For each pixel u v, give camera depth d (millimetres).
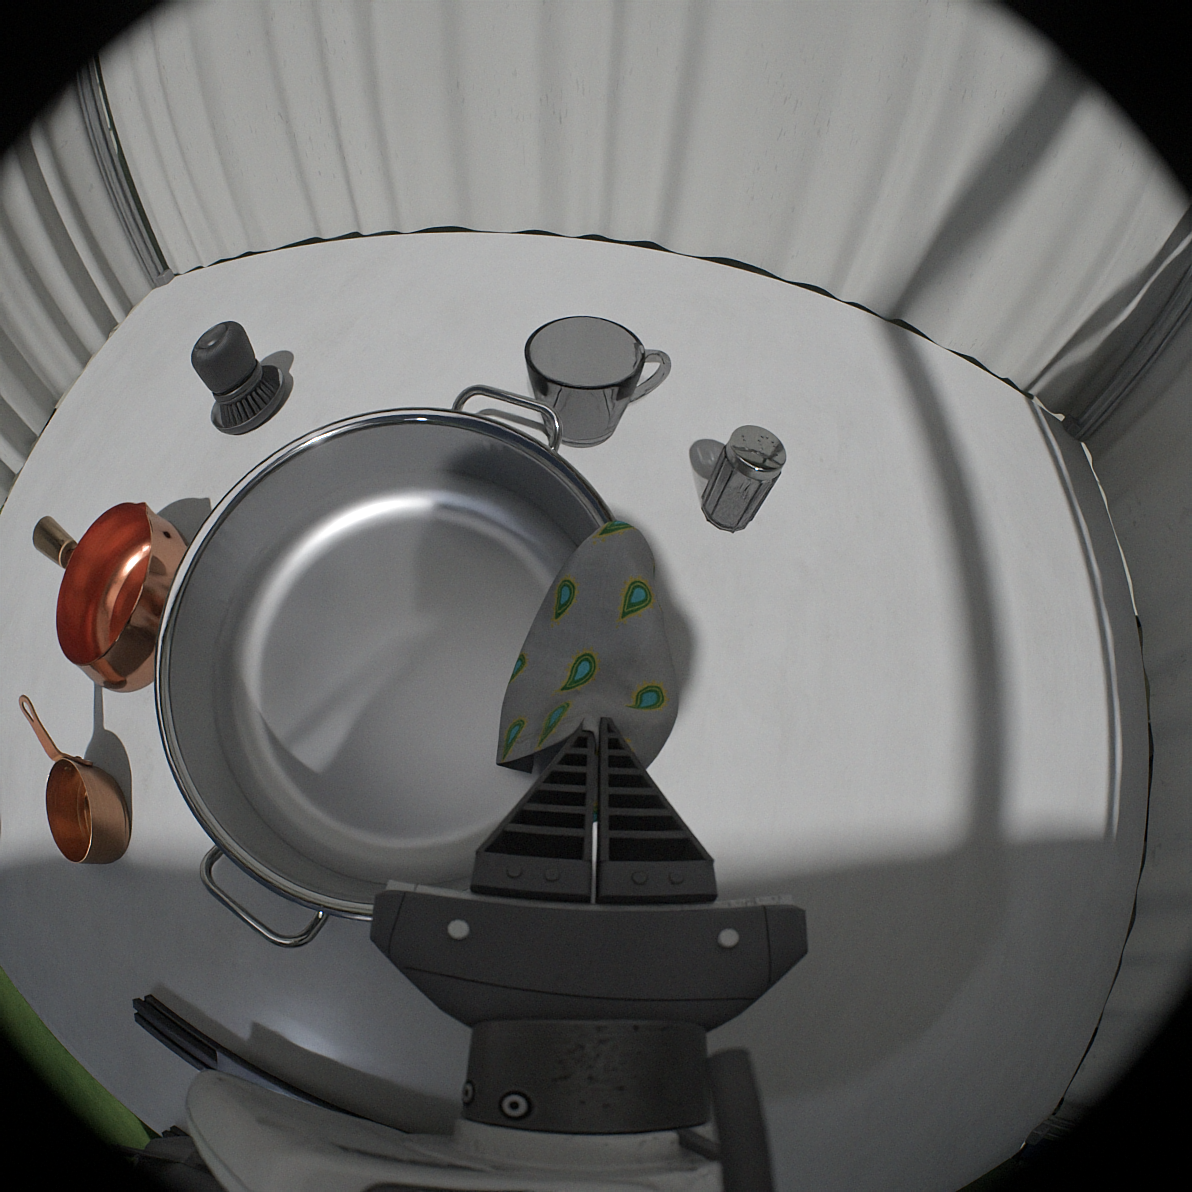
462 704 311
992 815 289
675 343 468
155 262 528
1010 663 346
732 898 273
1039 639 358
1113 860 247
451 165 473
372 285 505
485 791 290
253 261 566
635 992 93
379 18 216
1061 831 275
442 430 303
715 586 360
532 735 225
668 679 235
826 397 454
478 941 105
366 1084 194
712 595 357
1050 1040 155
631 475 395
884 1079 192
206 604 271
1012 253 346
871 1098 184
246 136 352
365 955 243
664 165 448
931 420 462
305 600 333
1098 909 224
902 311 540
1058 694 334
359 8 194
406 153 441
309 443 288
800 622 352
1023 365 506
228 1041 185
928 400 478
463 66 313
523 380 434
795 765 310
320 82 305
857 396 461
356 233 649
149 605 258
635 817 151
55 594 321
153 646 266
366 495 353
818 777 307
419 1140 51
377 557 349
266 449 396
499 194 504
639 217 528
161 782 271
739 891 275
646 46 276
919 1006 223
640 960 102
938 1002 221
